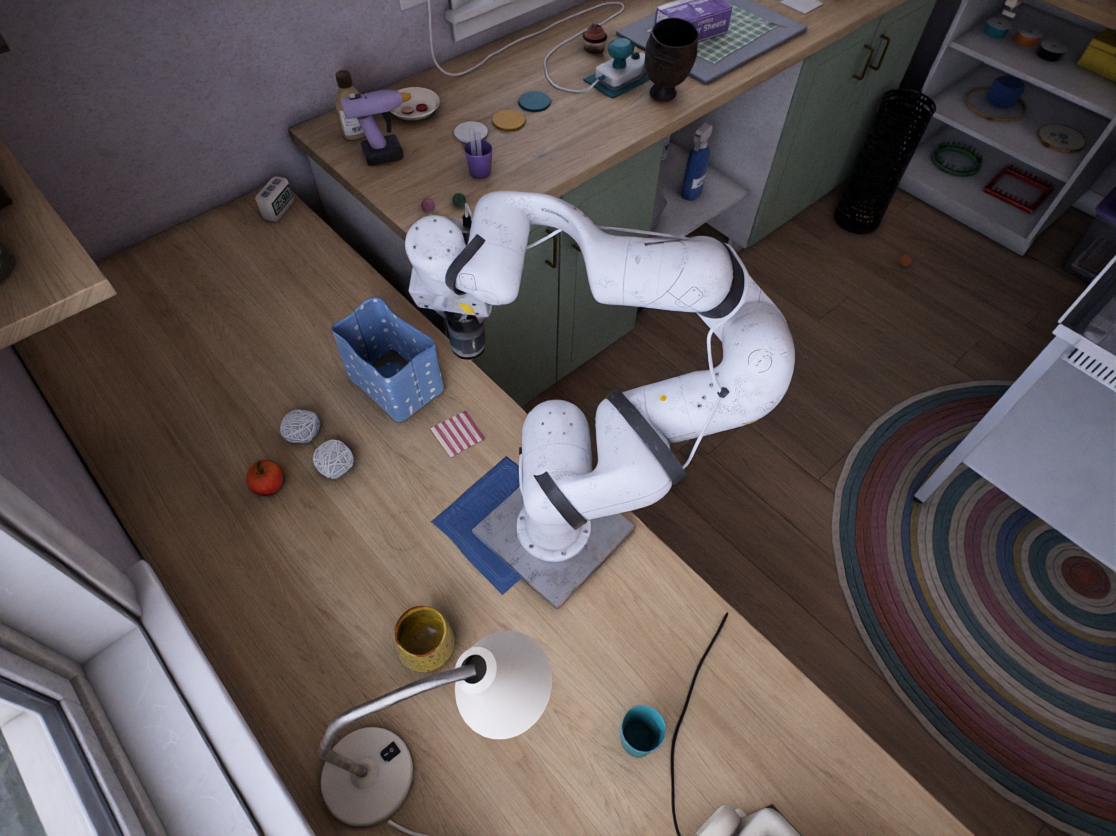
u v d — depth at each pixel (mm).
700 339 2475
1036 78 2354
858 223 2761
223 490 1258
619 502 894
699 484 2145
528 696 715
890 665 1842
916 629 1901
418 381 1306
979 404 2328
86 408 1353
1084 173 2460
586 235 858
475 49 1904
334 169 1604
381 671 1085
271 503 1245
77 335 1455
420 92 1752
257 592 1153
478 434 1332
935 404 2325
